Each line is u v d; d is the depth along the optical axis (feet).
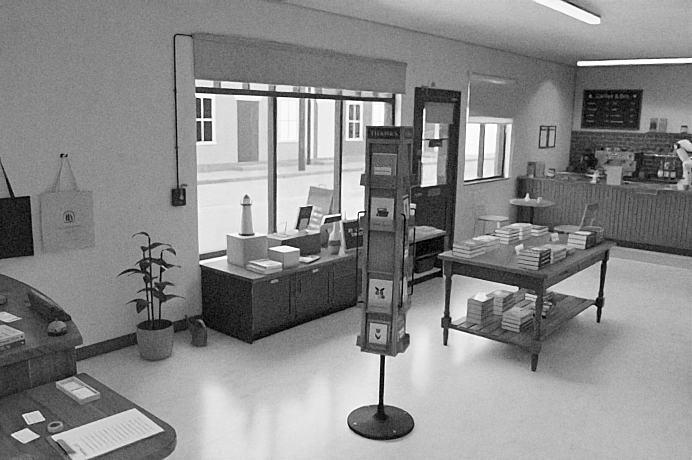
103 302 14.745
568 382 13.755
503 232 16.913
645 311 19.057
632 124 34.746
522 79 30.987
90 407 7.029
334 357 15.023
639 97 34.304
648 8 17.325
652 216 27.871
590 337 16.679
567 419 12.020
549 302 16.677
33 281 13.357
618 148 34.150
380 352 11.122
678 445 11.027
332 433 11.373
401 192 10.555
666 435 11.392
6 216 12.603
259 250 16.842
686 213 26.895
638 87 34.319
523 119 31.681
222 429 11.427
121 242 14.914
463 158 27.345
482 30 22.729
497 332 15.110
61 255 13.780
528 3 17.247
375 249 10.936
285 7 18.013
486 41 25.868
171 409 12.157
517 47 27.664
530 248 14.475
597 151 34.646
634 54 28.911
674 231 27.320
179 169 15.935
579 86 36.522
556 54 30.037
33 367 7.482
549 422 11.894
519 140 31.629
